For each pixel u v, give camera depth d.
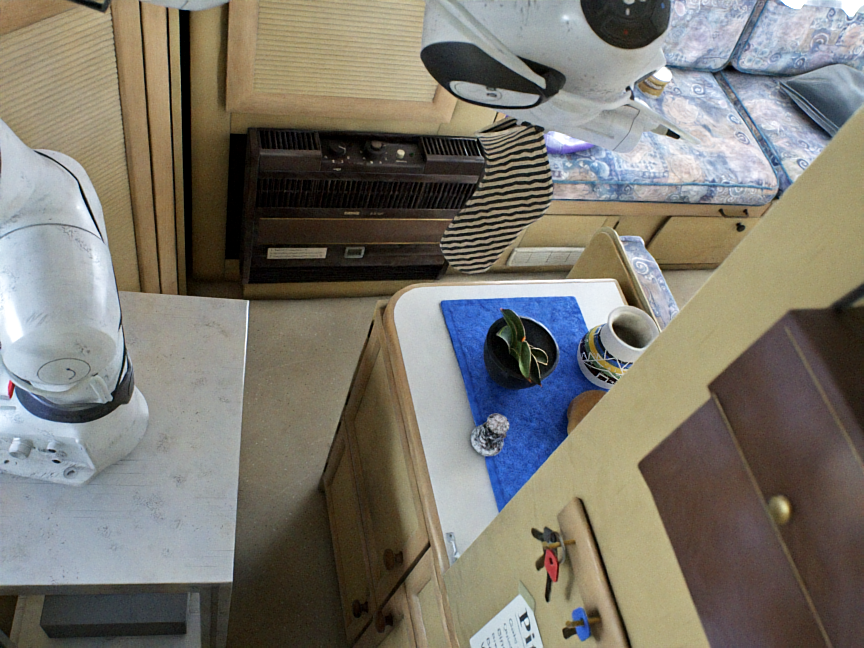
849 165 0.338
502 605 0.741
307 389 1.935
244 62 1.464
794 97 2.430
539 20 0.507
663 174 2.098
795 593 0.315
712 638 0.370
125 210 1.550
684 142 2.205
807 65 2.520
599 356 1.079
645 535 0.503
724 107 2.359
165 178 1.580
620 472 0.530
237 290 2.057
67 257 0.655
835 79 2.409
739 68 2.469
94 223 0.705
